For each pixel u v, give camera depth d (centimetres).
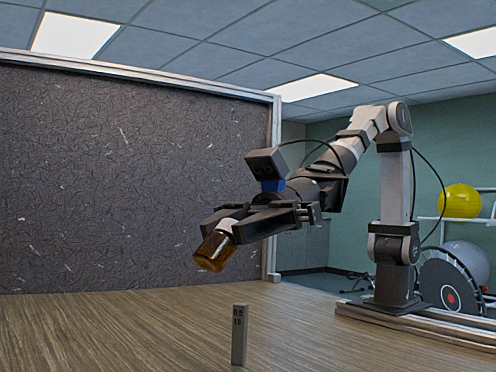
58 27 279.6
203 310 86.1
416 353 60.3
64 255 92.8
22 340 58.1
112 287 99.1
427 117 473.7
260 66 375.4
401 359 58.1
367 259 537.5
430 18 248.6
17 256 86.6
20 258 87.0
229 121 118.7
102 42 314.7
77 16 260.8
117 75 98.0
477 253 370.6
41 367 49.0
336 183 60.5
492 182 403.3
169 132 108.4
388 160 80.8
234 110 119.6
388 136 79.3
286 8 252.4
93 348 58.6
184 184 110.7
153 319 77.1
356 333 71.9
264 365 56.4
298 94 472.5
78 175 95.1
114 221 99.9
